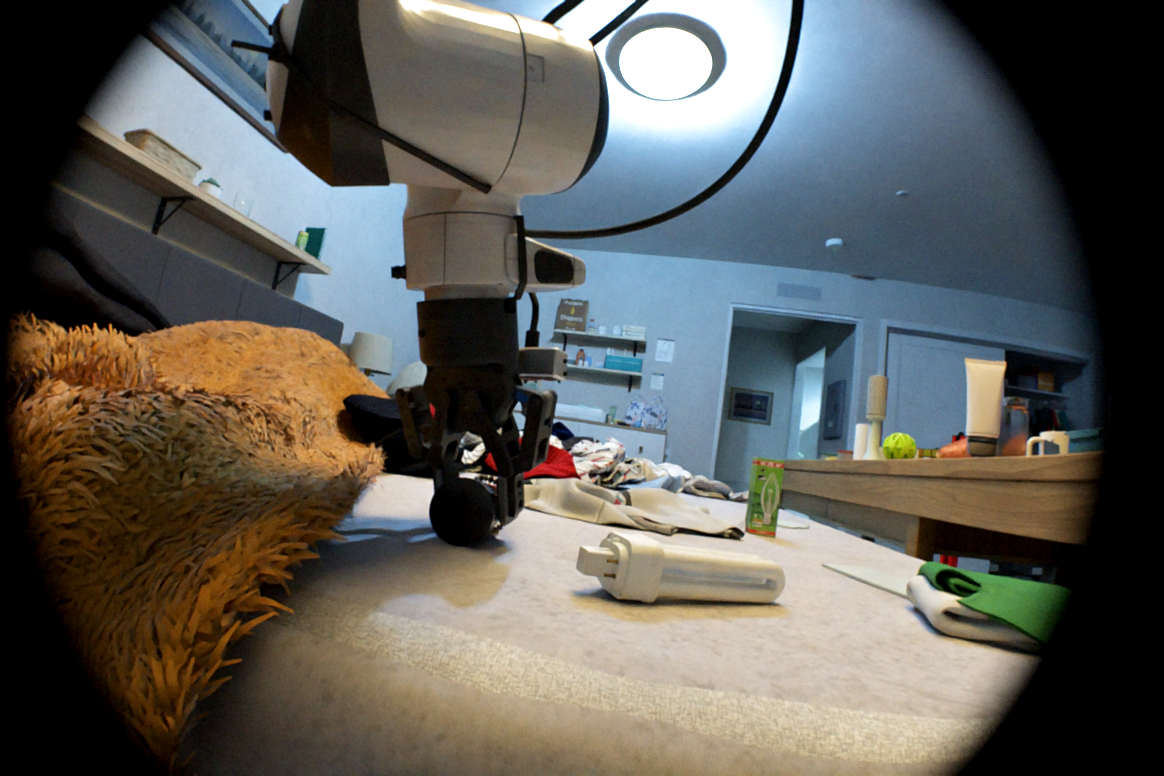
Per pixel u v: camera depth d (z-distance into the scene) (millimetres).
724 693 173
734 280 4043
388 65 190
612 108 2437
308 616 193
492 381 348
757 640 230
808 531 800
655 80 2062
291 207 2101
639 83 2119
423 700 165
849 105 2074
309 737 161
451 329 326
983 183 2332
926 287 3736
